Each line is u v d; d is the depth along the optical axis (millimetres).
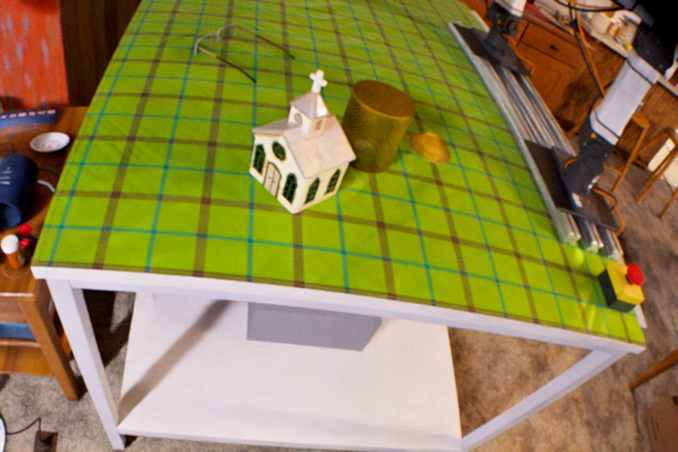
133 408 1241
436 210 708
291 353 1353
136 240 617
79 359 856
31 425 1410
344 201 687
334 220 668
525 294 665
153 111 730
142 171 668
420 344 1415
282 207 666
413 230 682
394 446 1276
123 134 699
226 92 771
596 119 612
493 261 682
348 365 1358
